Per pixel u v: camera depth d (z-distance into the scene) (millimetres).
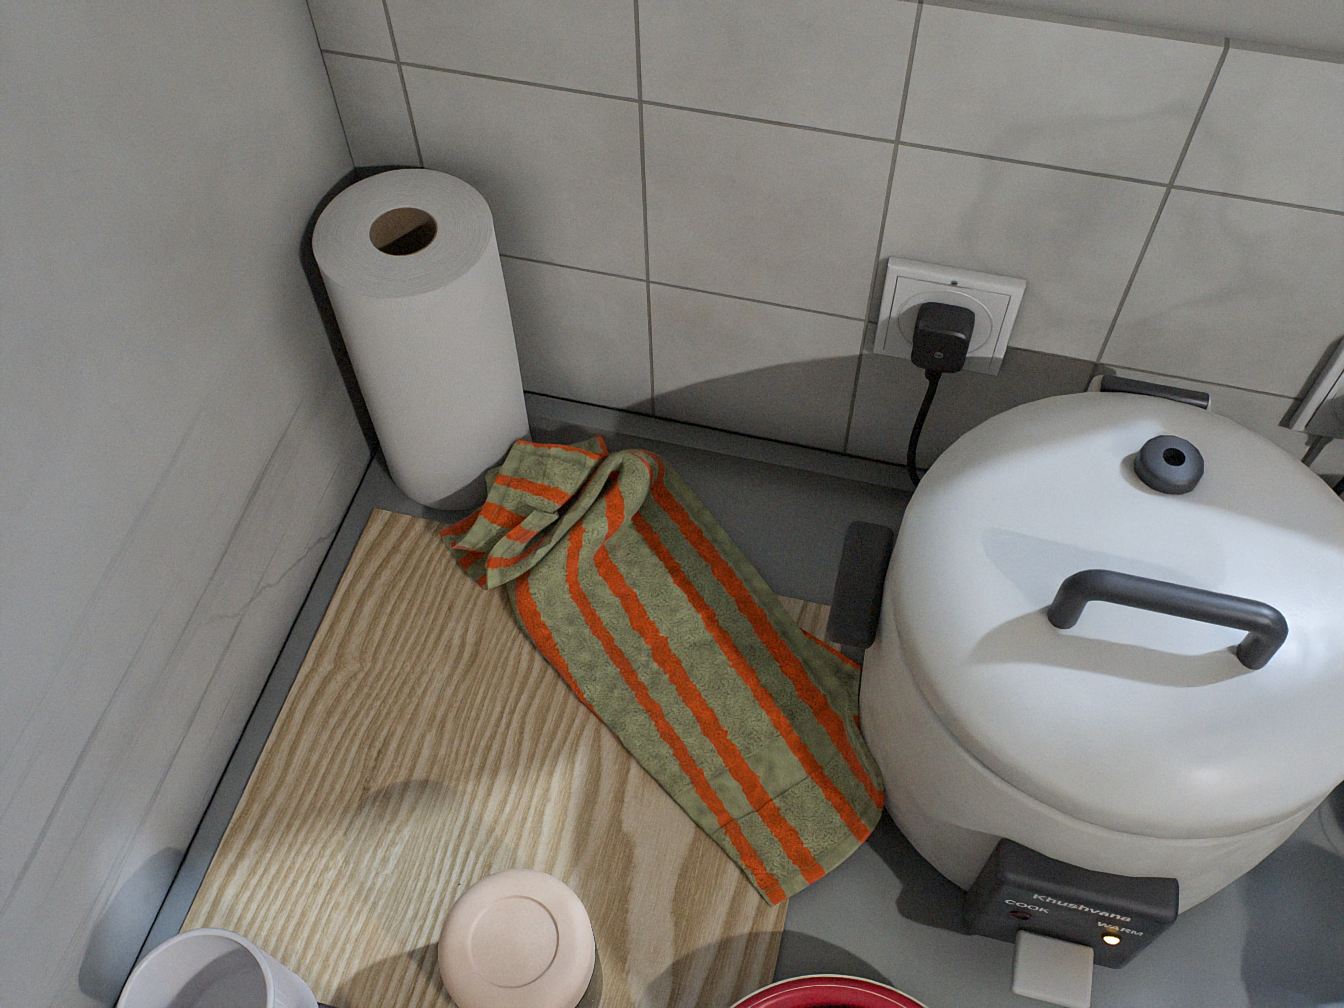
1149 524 653
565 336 940
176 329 682
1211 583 634
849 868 799
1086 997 688
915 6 648
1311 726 605
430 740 847
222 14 664
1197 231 719
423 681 870
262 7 700
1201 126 663
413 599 905
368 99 796
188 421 713
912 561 672
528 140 790
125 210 618
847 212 773
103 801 707
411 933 778
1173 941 772
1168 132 671
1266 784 599
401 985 761
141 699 724
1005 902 683
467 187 807
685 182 786
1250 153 669
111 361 632
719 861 800
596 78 737
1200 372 808
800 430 962
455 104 781
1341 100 632
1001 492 674
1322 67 620
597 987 729
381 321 776
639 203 810
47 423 593
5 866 631
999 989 758
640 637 878
